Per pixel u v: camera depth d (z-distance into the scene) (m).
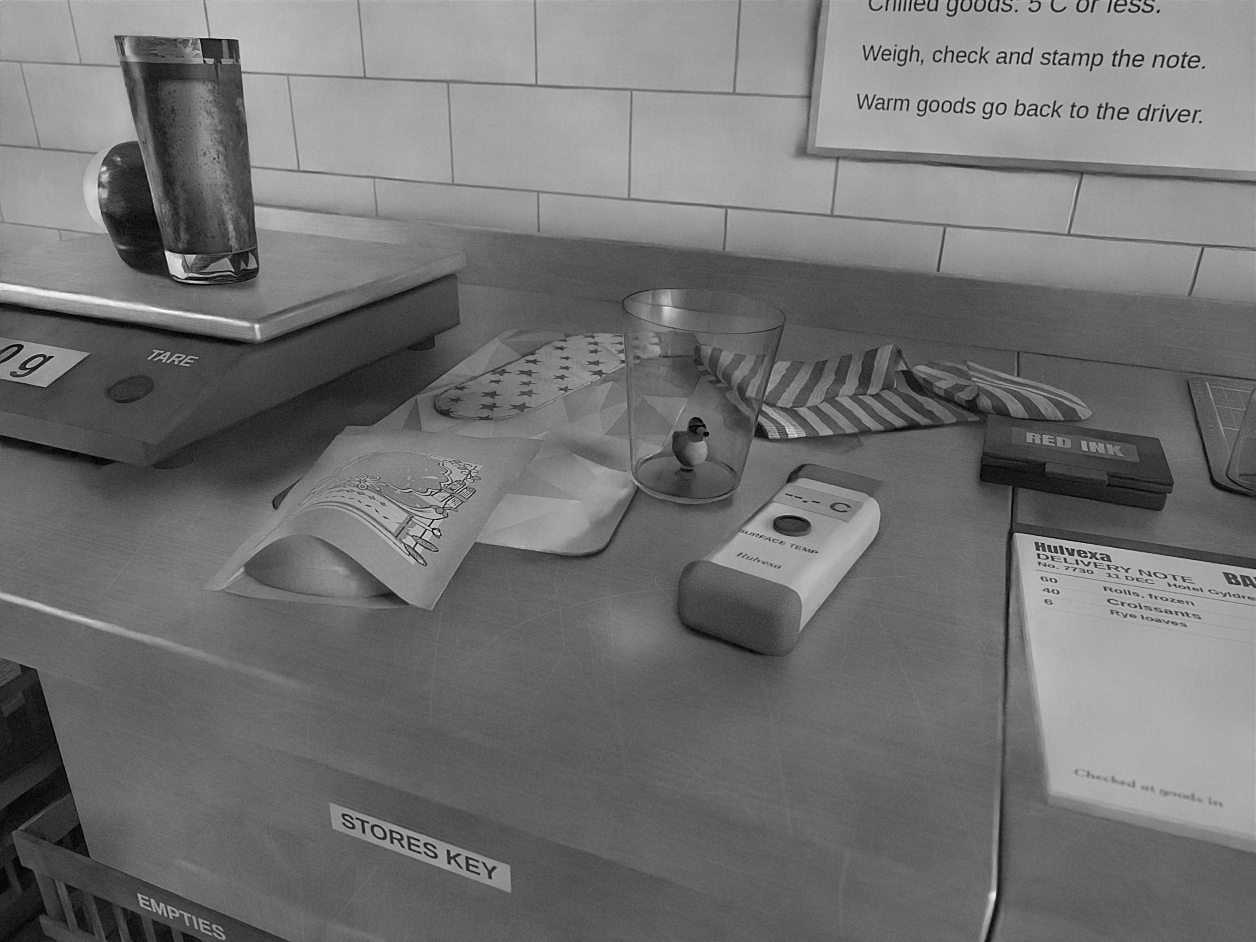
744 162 0.860
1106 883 0.289
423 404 0.652
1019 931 0.285
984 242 0.811
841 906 0.307
